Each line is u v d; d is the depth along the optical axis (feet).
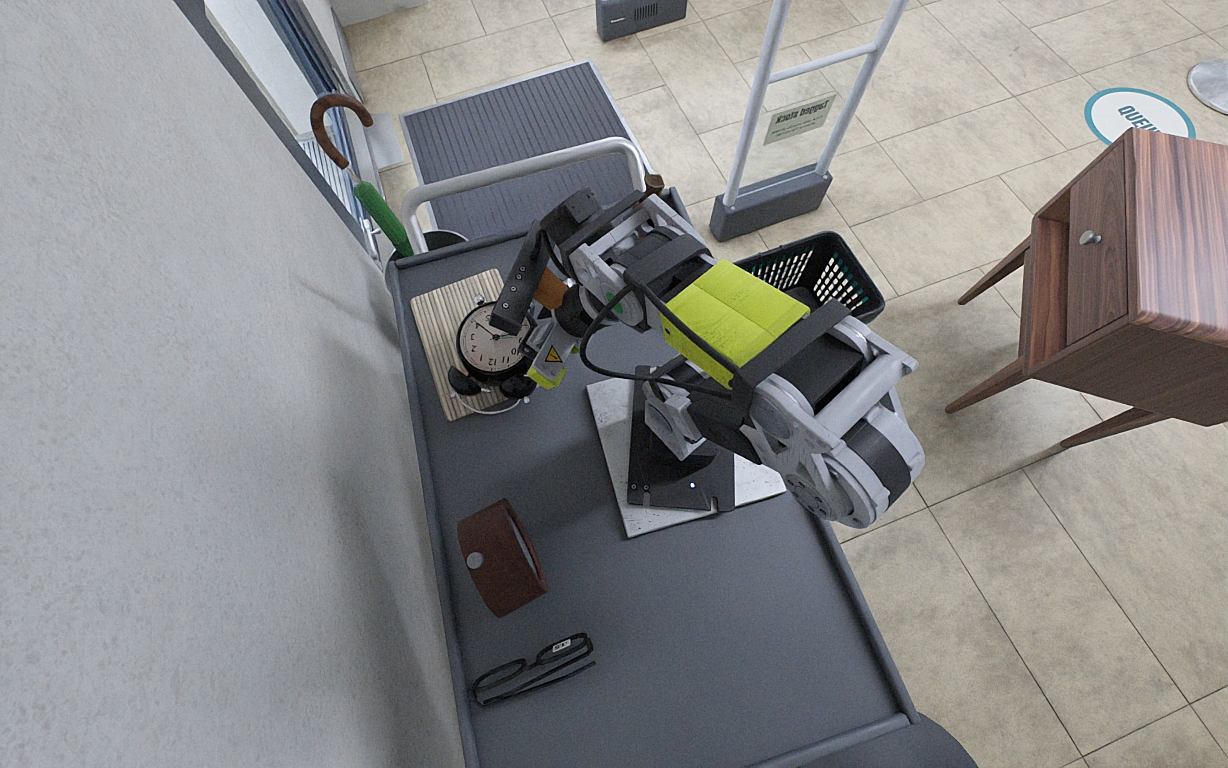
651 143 6.683
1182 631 4.298
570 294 1.698
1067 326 3.669
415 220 2.567
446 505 2.118
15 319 1.225
